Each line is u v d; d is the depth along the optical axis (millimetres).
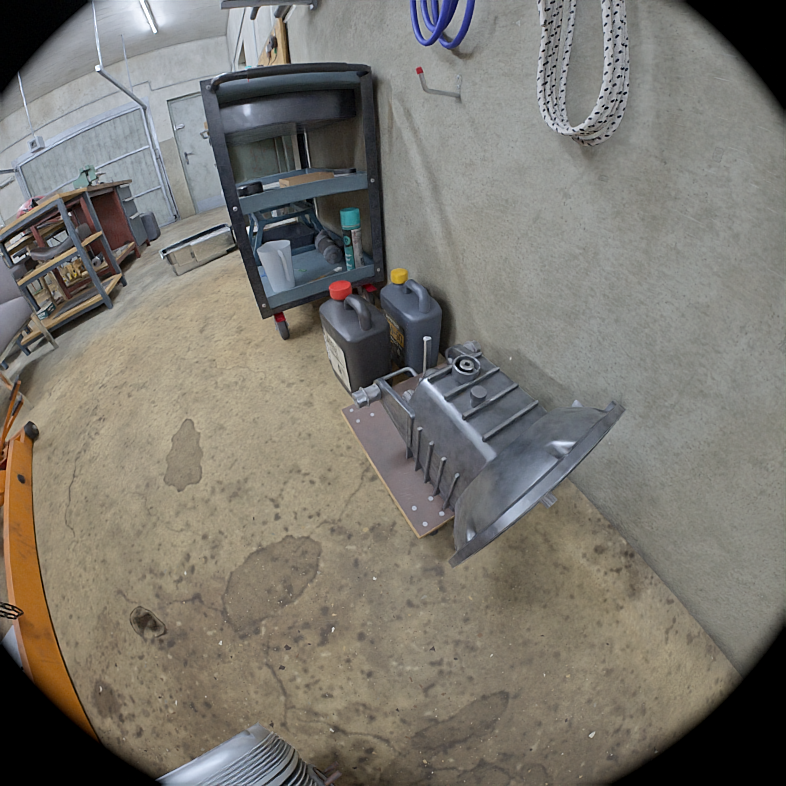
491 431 333
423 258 779
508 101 337
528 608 383
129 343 1082
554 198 371
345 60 617
